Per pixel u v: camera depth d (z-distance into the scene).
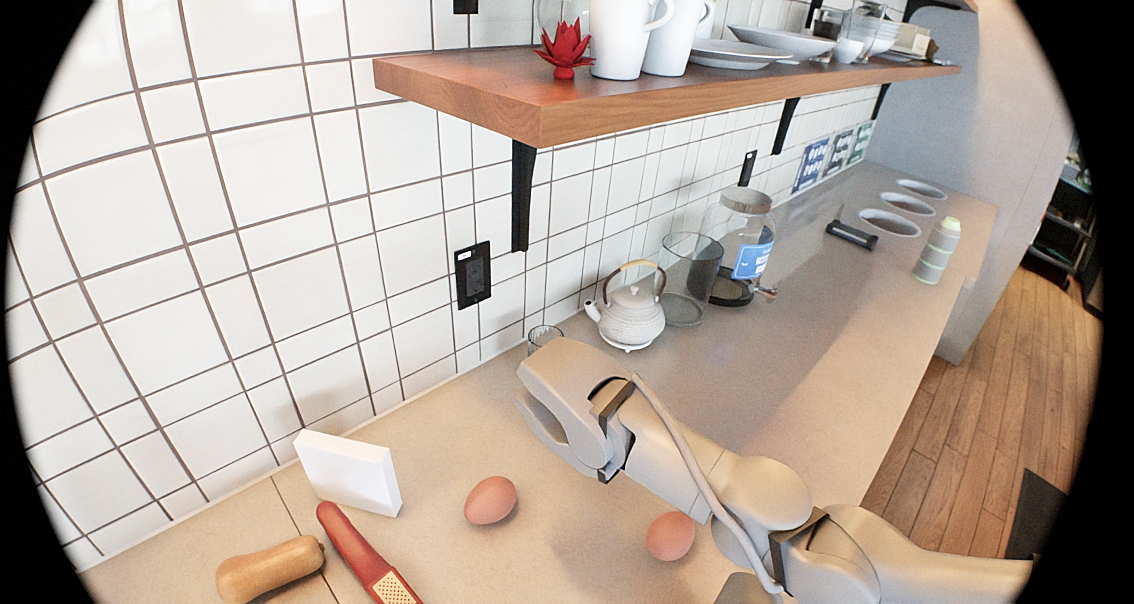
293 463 0.715
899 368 0.988
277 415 0.664
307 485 0.686
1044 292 3.140
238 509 0.640
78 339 0.438
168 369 0.525
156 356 0.509
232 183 0.493
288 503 0.658
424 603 0.563
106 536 0.536
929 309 1.197
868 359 1.009
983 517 1.600
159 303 0.490
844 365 0.988
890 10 1.744
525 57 0.586
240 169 0.493
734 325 1.086
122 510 0.544
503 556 0.622
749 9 1.032
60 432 0.453
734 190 1.077
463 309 0.828
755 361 0.985
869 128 2.221
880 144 2.298
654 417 0.415
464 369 0.909
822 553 0.322
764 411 0.868
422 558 0.612
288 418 0.680
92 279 0.429
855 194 1.900
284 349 0.628
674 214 1.213
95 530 0.523
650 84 0.475
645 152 1.002
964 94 1.936
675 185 1.150
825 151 1.860
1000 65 1.770
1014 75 1.739
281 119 0.501
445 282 0.777
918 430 1.978
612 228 1.044
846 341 1.059
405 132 0.612
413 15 0.547
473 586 0.586
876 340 1.069
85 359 0.451
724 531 0.371
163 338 0.507
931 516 1.616
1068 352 2.513
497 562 0.615
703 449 0.388
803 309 1.159
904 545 0.310
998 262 2.066
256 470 0.677
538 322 1.010
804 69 0.737
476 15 0.602
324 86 0.516
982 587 0.256
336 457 0.597
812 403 0.890
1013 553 1.447
